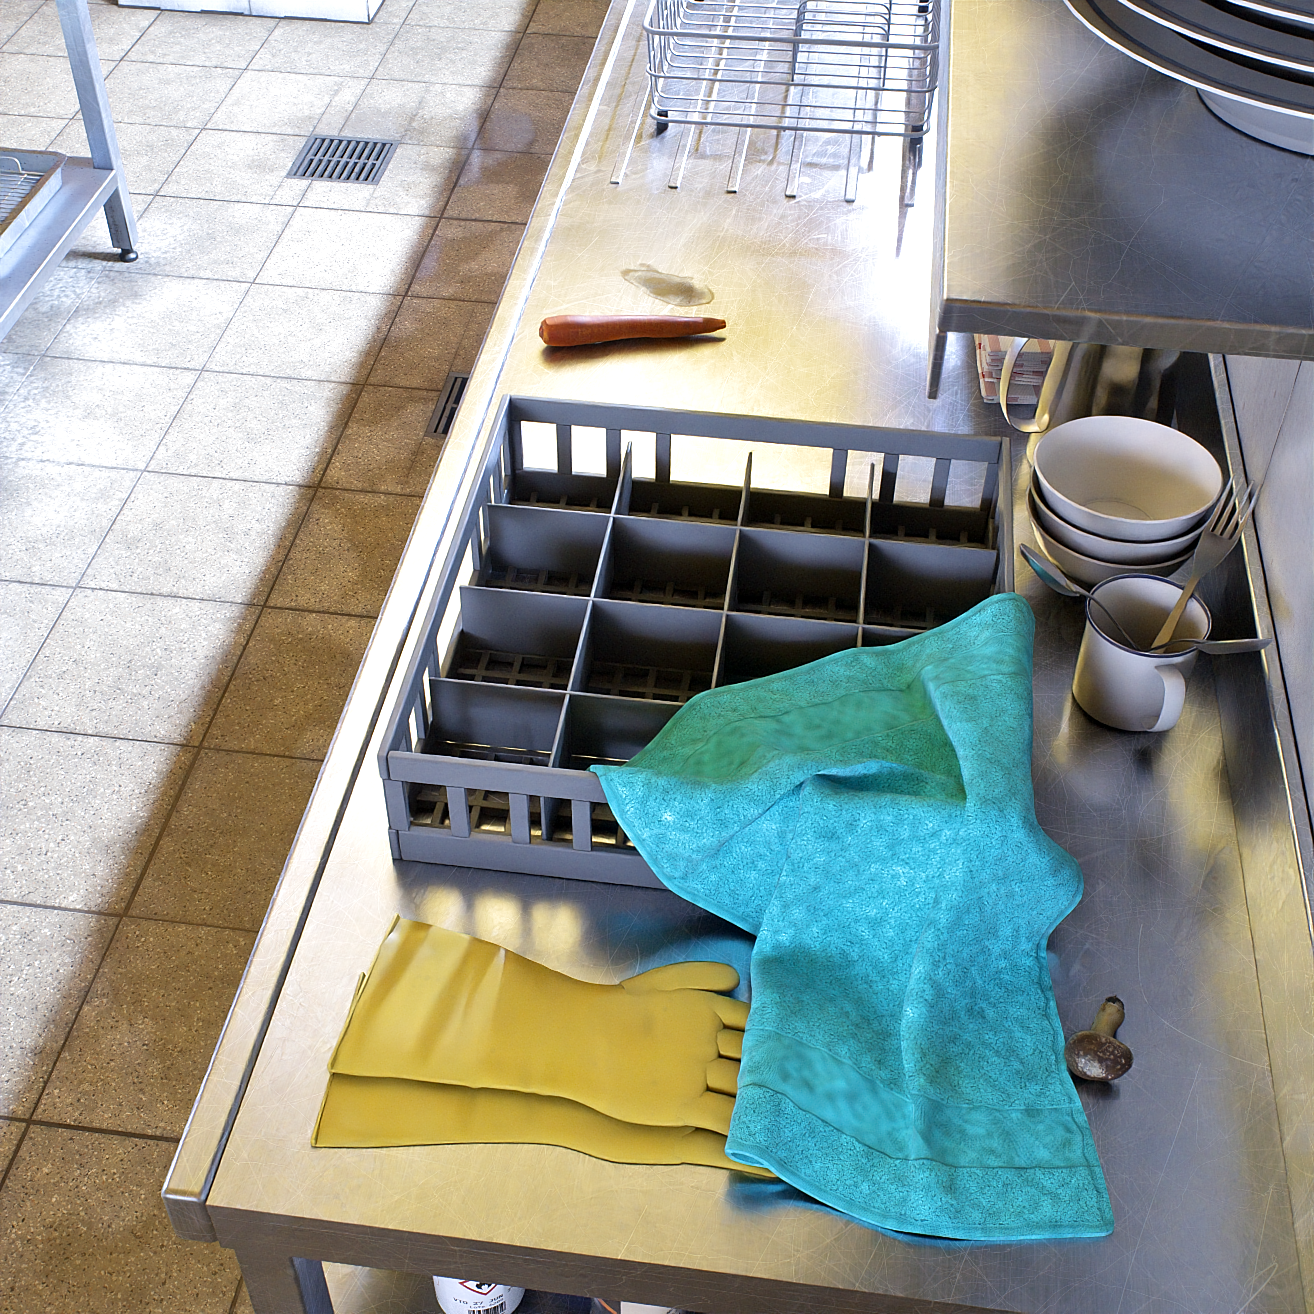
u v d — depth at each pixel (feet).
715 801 3.402
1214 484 4.212
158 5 13.787
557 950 3.563
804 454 4.815
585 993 3.428
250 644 8.402
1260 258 1.788
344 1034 3.350
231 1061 3.347
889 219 5.775
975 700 3.617
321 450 9.555
